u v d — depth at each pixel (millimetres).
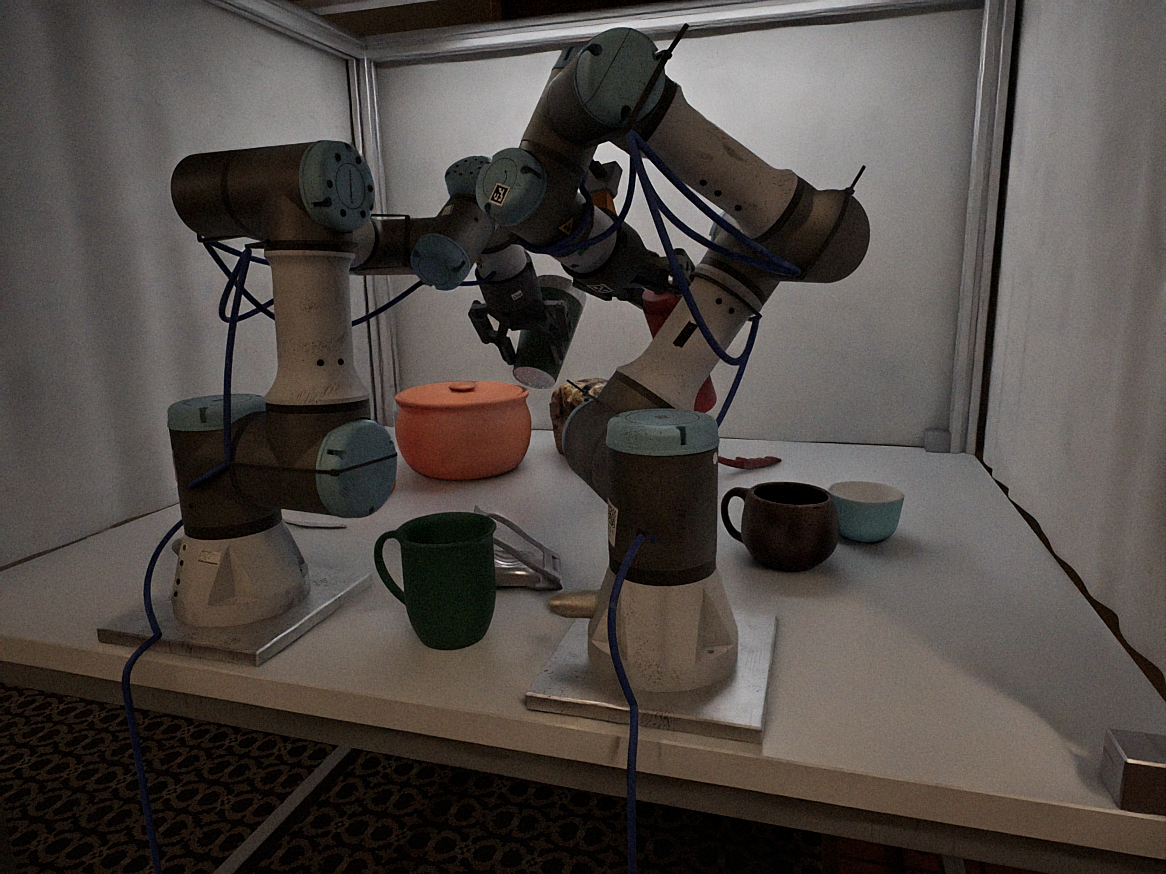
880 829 532
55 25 939
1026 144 1115
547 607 773
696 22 1307
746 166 588
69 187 969
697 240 599
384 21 1734
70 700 2124
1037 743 542
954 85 1257
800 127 1338
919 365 1367
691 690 592
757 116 1354
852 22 1284
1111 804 480
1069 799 486
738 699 579
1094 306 800
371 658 679
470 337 1605
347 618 757
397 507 1103
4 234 889
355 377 682
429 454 1199
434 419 1189
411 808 1677
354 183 642
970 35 1236
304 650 696
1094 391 799
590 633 634
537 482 1215
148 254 1085
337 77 1488
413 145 1547
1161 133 662
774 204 598
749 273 694
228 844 1580
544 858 1528
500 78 1473
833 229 603
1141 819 471
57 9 940
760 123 1355
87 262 997
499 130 1496
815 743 548
